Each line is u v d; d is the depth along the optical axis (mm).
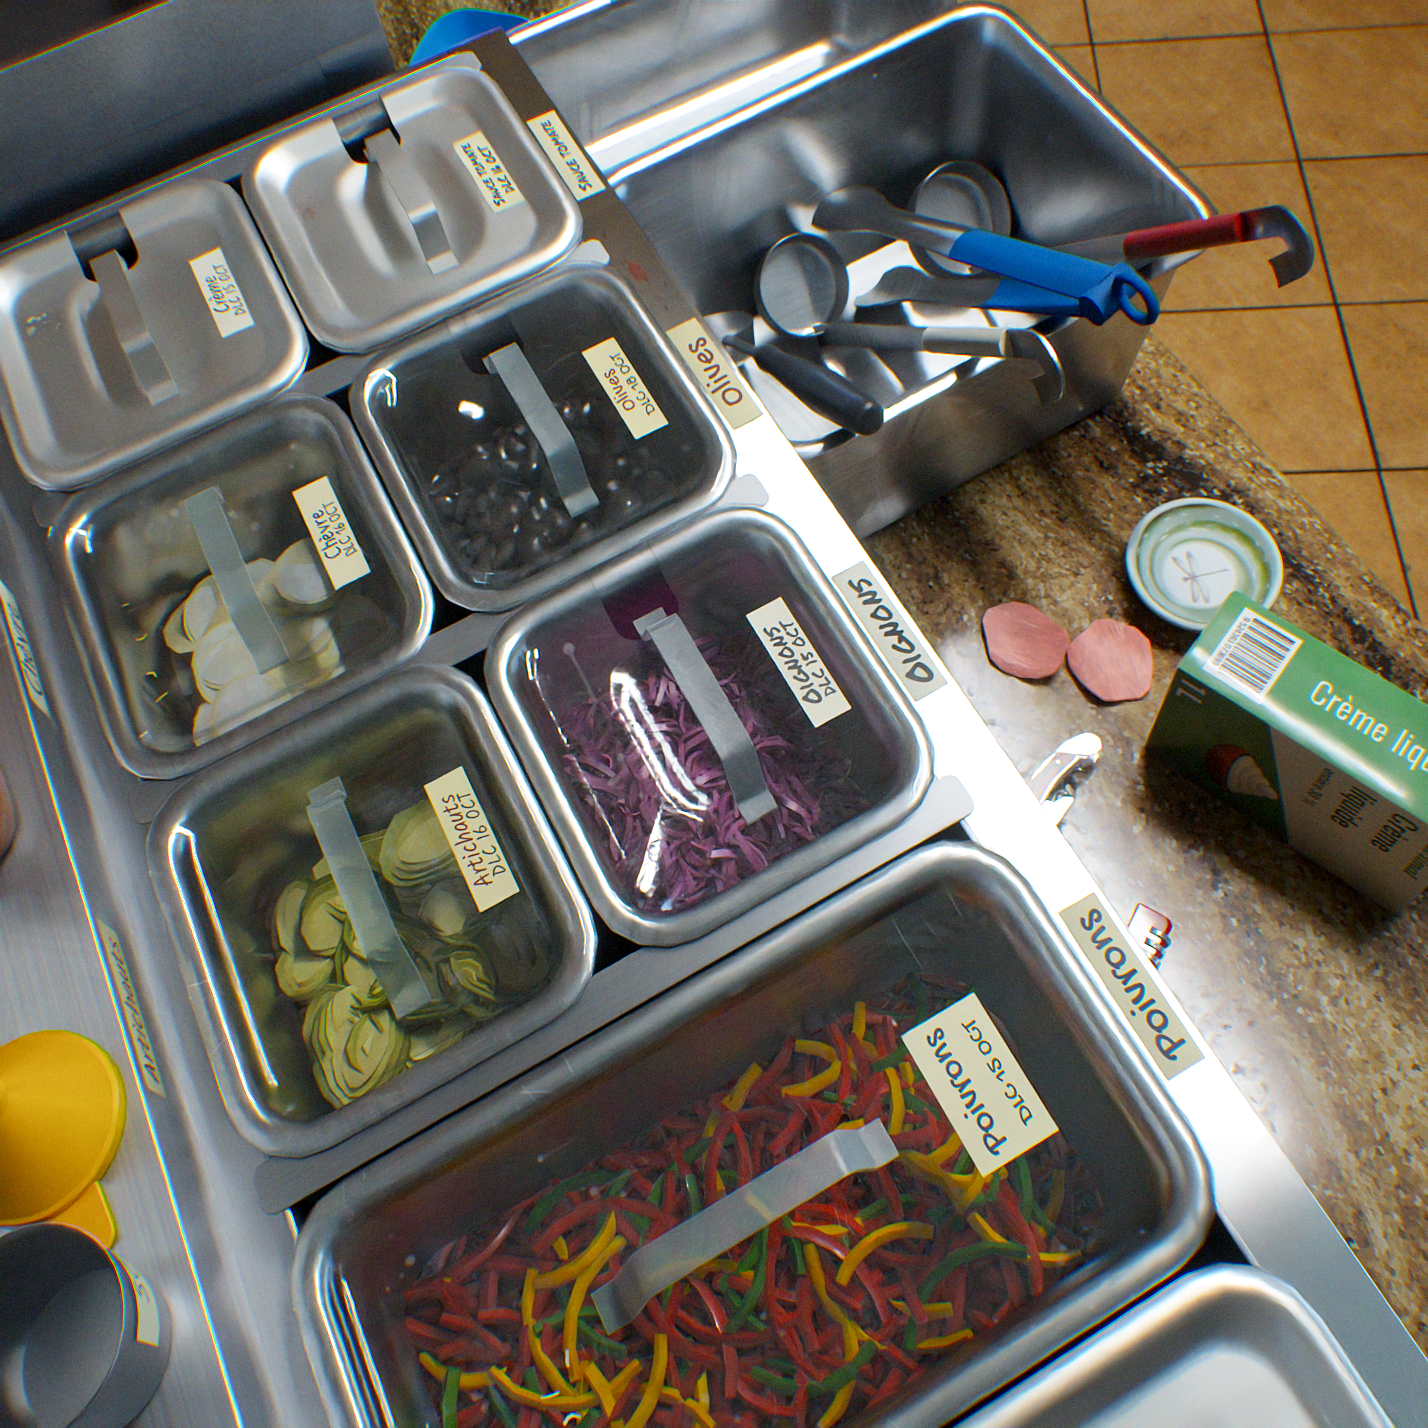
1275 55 2379
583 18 1011
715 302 995
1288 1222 505
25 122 778
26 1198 489
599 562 644
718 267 974
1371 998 752
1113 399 956
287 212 774
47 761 589
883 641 633
